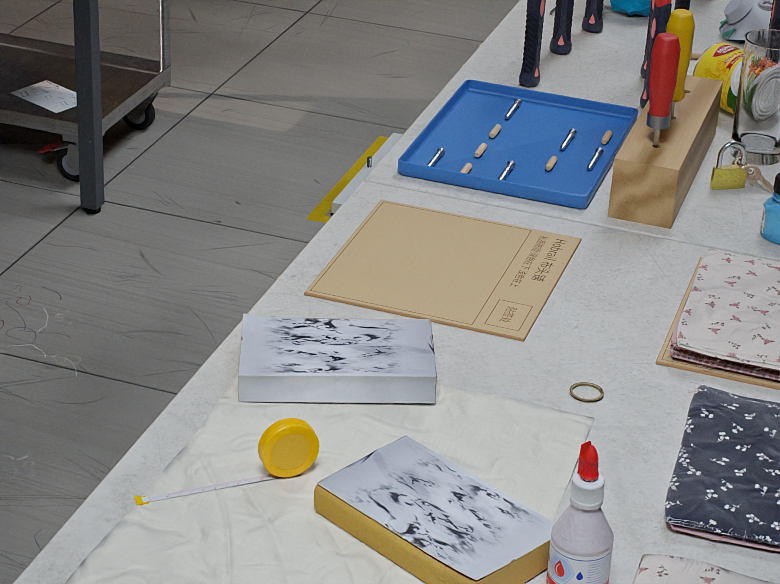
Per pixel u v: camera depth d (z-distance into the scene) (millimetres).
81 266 3395
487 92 2239
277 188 3732
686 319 1710
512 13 2511
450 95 2239
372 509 1414
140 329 3200
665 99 1924
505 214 1953
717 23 2516
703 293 1763
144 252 3456
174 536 1418
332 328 1658
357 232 1891
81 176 3550
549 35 2442
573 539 1343
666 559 1412
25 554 2617
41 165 3774
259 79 4246
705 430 1558
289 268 1820
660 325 1754
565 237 1904
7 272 3361
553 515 1467
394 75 4309
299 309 1747
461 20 4663
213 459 1514
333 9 4691
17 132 3915
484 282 1807
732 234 1936
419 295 1777
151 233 3527
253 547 1411
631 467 1535
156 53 4360
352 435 1557
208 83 4209
